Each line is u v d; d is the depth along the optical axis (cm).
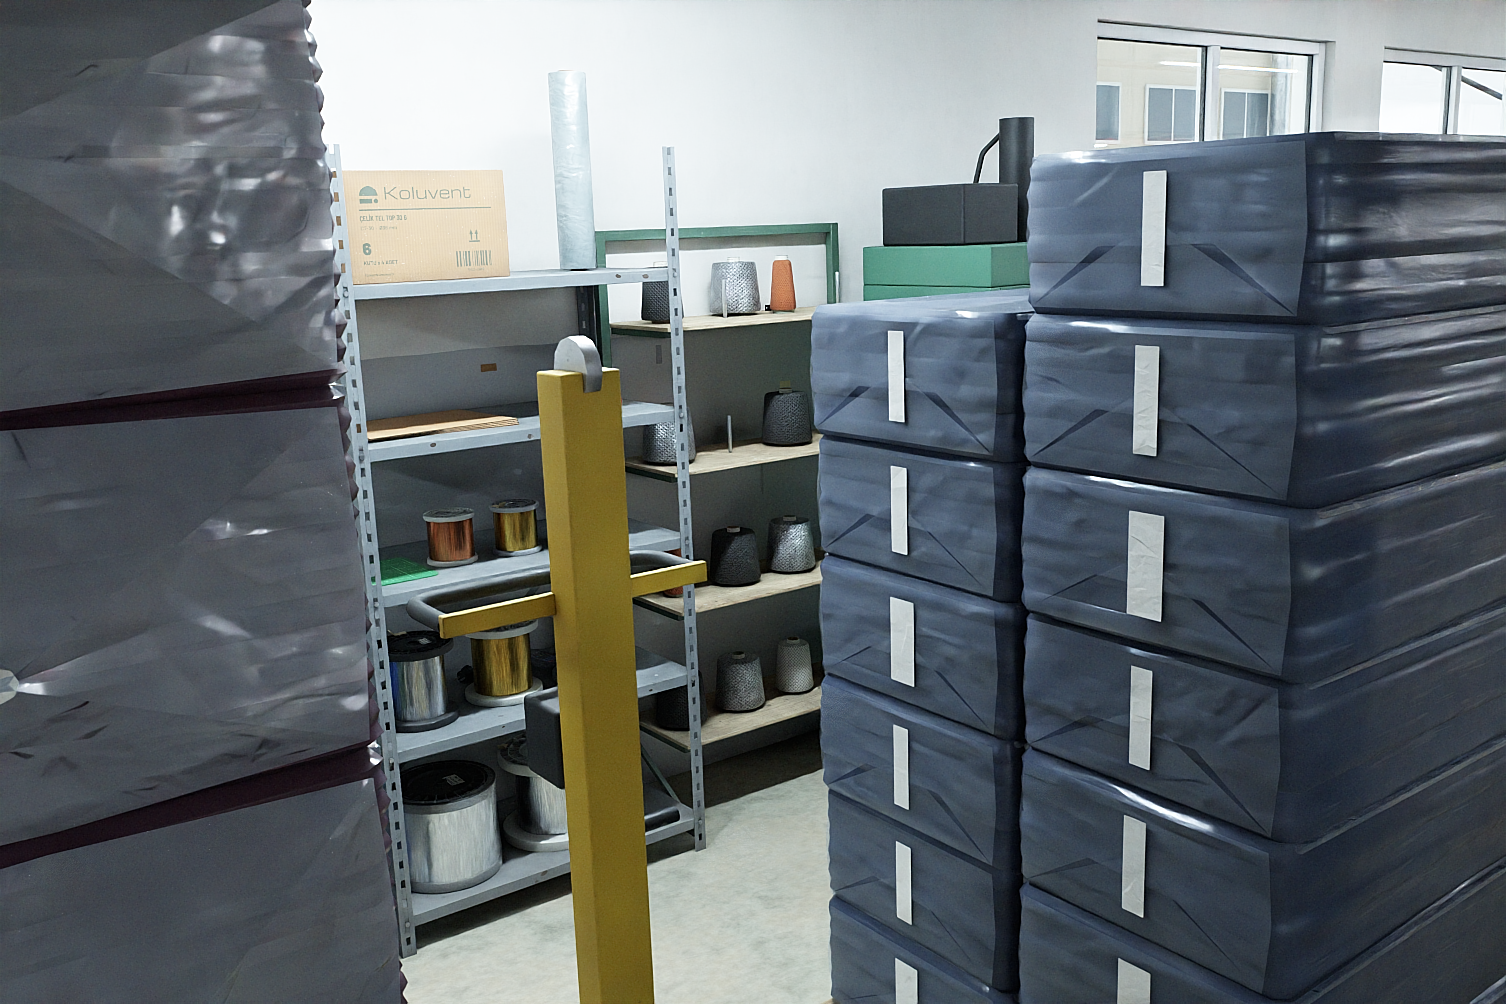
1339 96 591.1
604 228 380.2
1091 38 489.8
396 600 307.6
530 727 195.0
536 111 362.5
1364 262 170.4
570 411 174.1
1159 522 186.9
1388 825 196.3
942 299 247.7
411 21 338.4
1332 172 162.8
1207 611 184.5
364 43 332.2
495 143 356.7
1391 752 193.8
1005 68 465.8
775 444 407.7
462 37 347.0
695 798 368.5
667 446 375.4
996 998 232.5
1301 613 173.6
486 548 348.1
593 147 374.4
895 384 226.2
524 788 355.5
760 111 406.5
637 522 372.7
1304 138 164.1
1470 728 207.7
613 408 177.9
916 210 409.7
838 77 422.5
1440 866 209.1
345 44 329.4
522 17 356.1
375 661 306.4
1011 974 231.0
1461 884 217.0
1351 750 186.0
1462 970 219.3
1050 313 201.3
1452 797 207.5
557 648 185.1
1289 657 175.3
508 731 330.3
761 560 428.8
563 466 175.6
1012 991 232.7
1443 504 191.8
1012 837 224.6
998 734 222.0
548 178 367.5
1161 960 200.4
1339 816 187.3
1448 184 179.1
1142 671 194.8
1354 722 185.5
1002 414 210.2
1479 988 223.8
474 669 344.8
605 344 380.9
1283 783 179.5
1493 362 195.5
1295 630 174.4
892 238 420.0
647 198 387.2
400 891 318.7
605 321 379.8
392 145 340.1
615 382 177.5
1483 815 215.9
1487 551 202.0
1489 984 225.7
